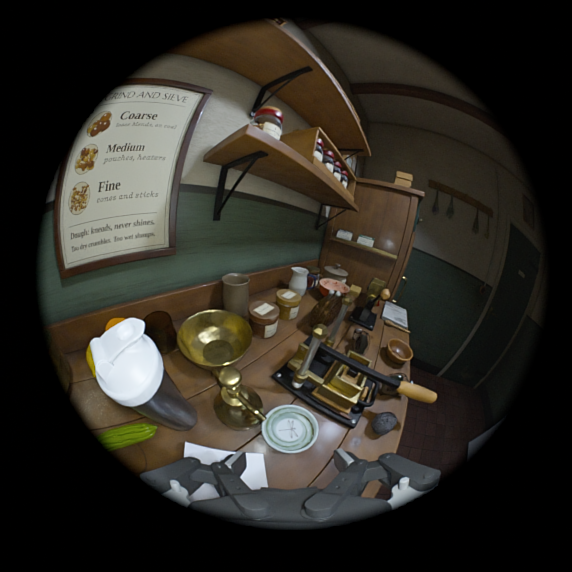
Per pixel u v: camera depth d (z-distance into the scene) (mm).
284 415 179
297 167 287
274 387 242
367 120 911
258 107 242
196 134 201
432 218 894
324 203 741
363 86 398
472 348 622
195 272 373
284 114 341
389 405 193
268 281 625
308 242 823
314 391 226
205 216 339
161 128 118
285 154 225
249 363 288
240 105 222
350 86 455
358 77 327
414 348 1146
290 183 452
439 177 715
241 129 151
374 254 774
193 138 203
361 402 181
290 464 89
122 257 172
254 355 312
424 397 123
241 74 127
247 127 144
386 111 634
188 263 346
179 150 190
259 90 214
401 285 1212
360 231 799
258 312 361
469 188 509
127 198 145
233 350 304
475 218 535
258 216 488
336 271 751
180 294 328
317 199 668
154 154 147
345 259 893
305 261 845
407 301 1186
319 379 221
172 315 318
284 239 648
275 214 548
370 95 504
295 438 137
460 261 765
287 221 619
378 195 681
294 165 277
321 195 554
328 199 604
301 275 603
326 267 800
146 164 145
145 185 169
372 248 748
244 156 239
